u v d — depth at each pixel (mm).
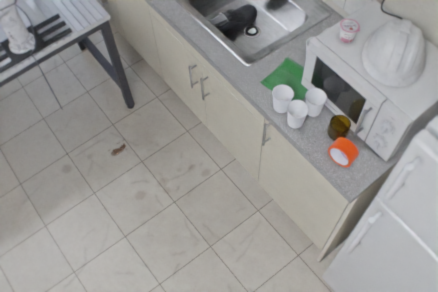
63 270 2413
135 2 2440
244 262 2423
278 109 1778
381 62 1490
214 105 2354
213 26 2034
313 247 2455
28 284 2374
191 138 2809
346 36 1584
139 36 2735
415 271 1479
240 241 2481
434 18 1630
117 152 2769
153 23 2398
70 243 2489
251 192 2624
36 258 2447
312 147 1721
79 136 2833
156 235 2507
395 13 1781
